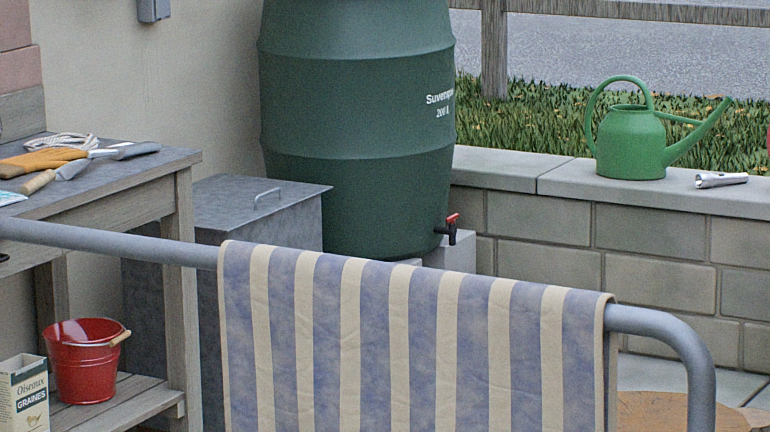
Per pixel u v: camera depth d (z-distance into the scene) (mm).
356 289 2370
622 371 5673
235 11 5644
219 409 5043
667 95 9545
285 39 5398
